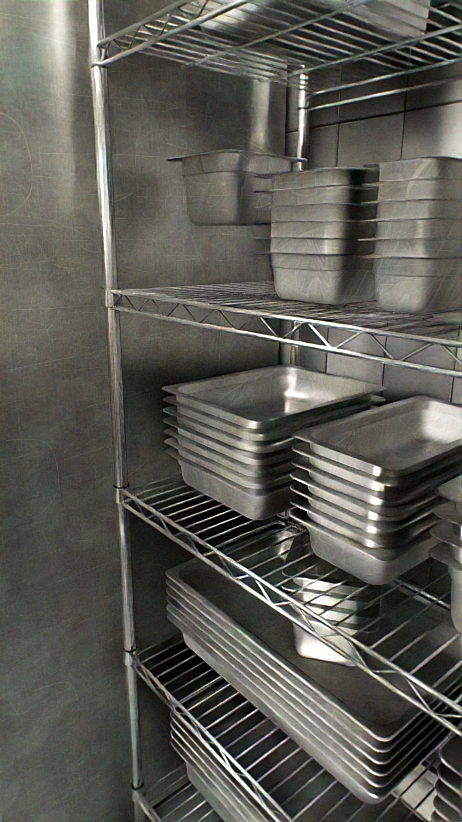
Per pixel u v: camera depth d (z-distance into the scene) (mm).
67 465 1061
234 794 1093
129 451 1143
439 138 984
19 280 932
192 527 1298
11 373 957
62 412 1031
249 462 899
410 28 817
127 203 1023
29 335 962
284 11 732
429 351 1071
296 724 913
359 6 707
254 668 976
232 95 1114
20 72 865
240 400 1141
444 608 1147
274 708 944
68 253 974
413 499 735
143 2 962
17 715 1111
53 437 1031
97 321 1036
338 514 768
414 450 912
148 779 1388
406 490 716
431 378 1078
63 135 926
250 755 1257
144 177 1033
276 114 1193
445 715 586
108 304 962
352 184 705
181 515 1269
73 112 928
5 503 1000
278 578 1237
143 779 1377
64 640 1142
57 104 909
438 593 1152
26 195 909
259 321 1290
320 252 731
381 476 707
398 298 664
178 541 933
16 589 1050
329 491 758
